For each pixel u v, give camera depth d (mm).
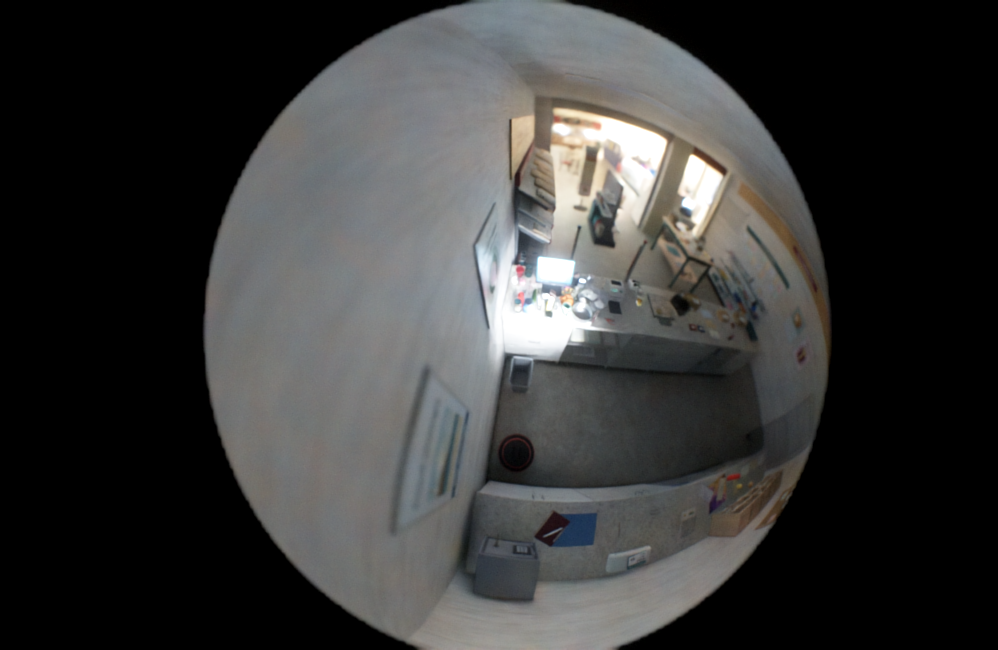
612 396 2364
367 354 298
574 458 1988
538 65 626
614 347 2174
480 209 840
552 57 458
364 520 224
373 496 273
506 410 2285
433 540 521
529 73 847
